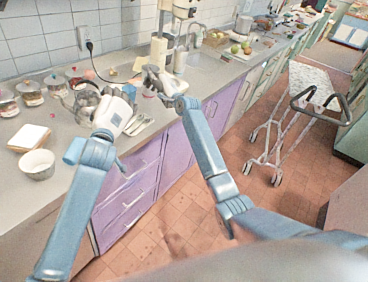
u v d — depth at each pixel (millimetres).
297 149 2547
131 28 1374
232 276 100
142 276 117
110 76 1286
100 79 1243
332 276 100
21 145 755
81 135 904
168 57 1486
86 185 520
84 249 1101
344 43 6663
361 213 1166
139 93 1208
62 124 931
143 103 1146
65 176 752
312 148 2612
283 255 115
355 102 2766
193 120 766
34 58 1010
